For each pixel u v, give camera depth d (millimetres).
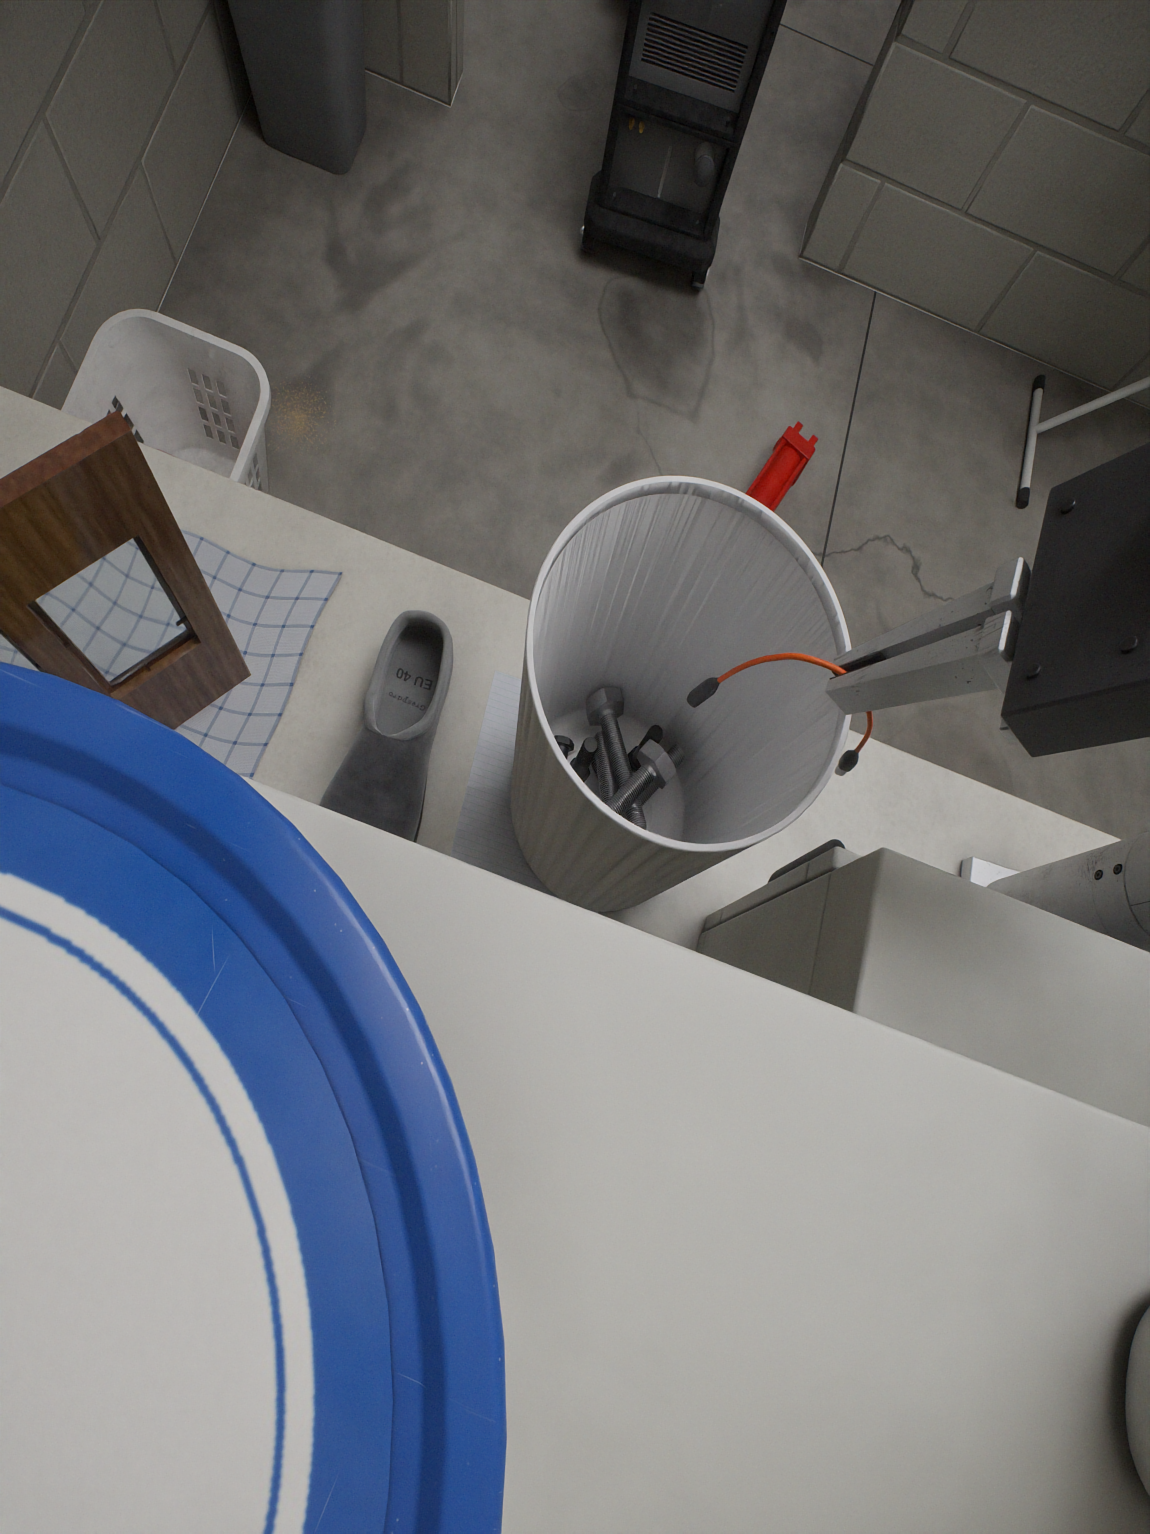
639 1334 178
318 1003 60
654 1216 183
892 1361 183
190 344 1516
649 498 488
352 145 1898
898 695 389
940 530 1937
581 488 1843
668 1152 186
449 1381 55
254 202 1882
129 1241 55
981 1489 181
